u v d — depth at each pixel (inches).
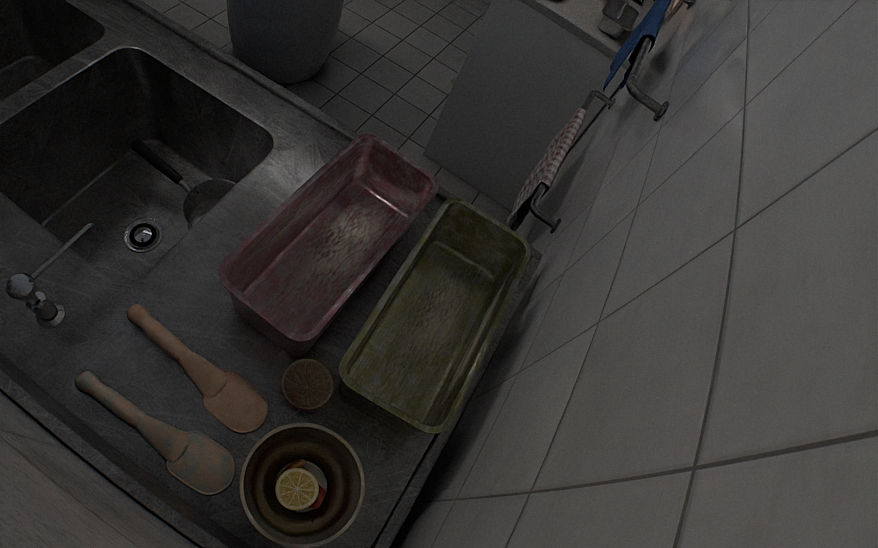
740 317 11.18
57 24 38.59
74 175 37.90
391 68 93.39
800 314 9.18
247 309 26.11
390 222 34.73
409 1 106.57
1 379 17.81
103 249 37.96
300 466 25.07
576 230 35.21
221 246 30.09
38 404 17.92
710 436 9.69
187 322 27.25
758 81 18.04
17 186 32.83
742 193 14.57
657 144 27.66
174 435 23.81
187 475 23.33
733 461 8.60
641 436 12.22
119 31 35.56
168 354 25.36
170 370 25.70
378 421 28.12
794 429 7.66
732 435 9.07
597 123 58.89
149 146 43.77
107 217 39.32
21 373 21.79
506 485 18.43
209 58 36.95
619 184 31.00
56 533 8.63
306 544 21.60
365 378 29.06
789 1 19.23
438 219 30.23
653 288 17.18
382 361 29.88
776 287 10.45
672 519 9.15
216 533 19.21
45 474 11.95
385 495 26.21
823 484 6.48
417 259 32.60
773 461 7.68
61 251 22.75
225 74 36.65
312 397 27.22
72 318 25.09
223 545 17.89
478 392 32.91
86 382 22.89
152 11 36.99
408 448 27.88
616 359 16.61
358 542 24.57
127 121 40.47
